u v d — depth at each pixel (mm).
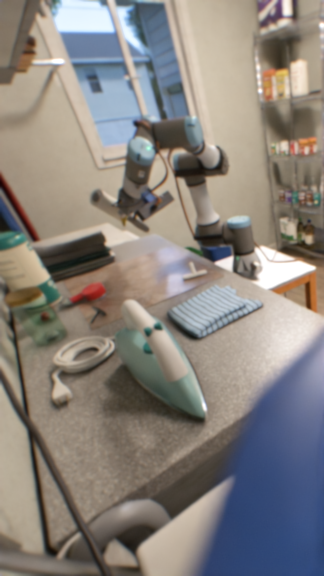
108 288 957
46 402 572
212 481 519
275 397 68
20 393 616
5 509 350
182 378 485
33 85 1860
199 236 1140
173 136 768
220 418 496
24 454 477
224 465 521
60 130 2018
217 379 571
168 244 1253
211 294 798
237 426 498
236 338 670
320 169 2939
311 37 2416
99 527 339
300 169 3133
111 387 586
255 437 60
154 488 437
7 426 476
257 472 55
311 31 2374
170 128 760
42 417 542
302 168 3107
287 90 2422
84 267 1111
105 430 502
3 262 789
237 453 60
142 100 2279
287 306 755
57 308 888
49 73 1880
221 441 488
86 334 753
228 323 723
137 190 837
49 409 556
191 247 2831
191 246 2926
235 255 1181
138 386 580
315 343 82
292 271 1198
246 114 2727
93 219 2341
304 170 3098
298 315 717
